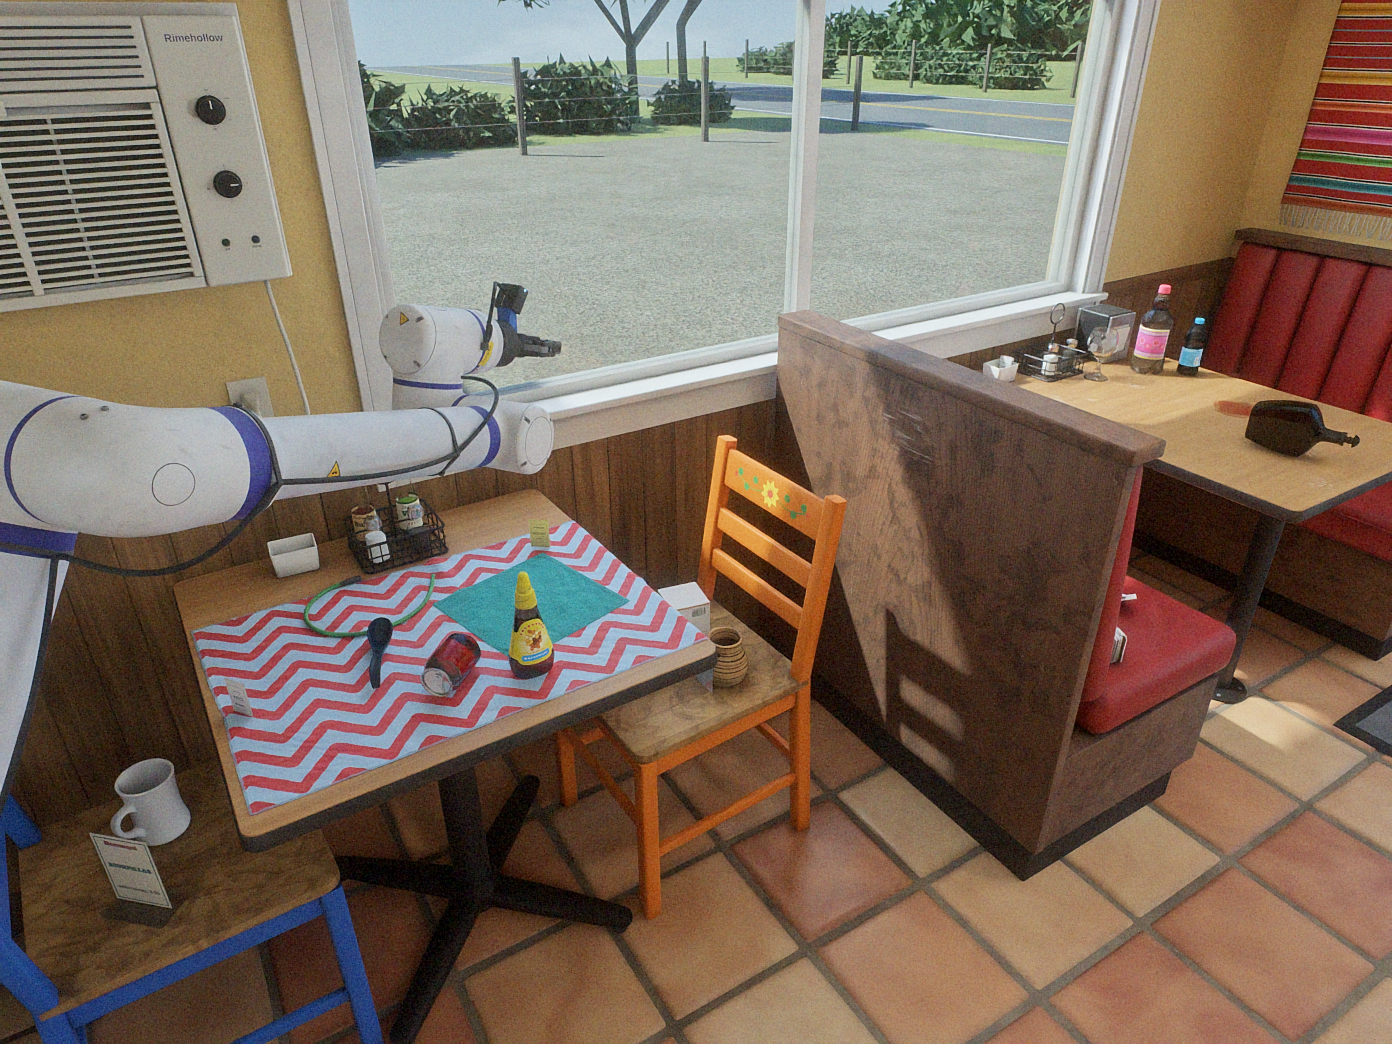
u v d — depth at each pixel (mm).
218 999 1802
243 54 1519
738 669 1906
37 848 1558
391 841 2152
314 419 981
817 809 2229
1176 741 2135
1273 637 2836
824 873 2058
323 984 1828
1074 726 1963
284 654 1545
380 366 1852
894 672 2232
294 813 1230
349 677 1488
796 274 2385
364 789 1268
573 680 1476
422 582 1743
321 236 1711
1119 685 1913
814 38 2131
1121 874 2048
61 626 1744
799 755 2041
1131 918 1952
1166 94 2773
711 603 2206
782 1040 1719
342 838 2160
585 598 1687
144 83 1379
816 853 2109
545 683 1470
